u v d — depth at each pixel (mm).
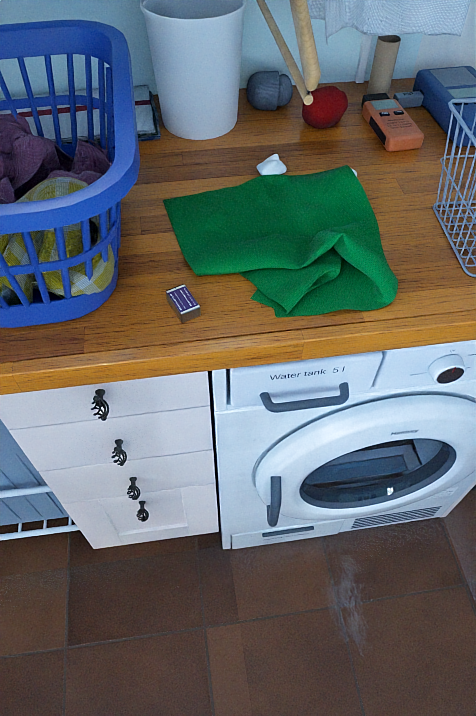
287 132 893
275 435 876
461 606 1283
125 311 648
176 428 821
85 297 606
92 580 1319
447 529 1398
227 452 901
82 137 841
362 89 985
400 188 799
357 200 751
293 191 790
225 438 859
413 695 1171
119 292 667
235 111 879
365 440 839
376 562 1347
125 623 1260
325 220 749
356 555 1358
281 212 761
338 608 1283
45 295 575
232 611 1277
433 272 690
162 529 1178
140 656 1218
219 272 677
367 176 817
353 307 644
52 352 609
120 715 1147
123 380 631
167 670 1201
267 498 988
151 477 951
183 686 1182
